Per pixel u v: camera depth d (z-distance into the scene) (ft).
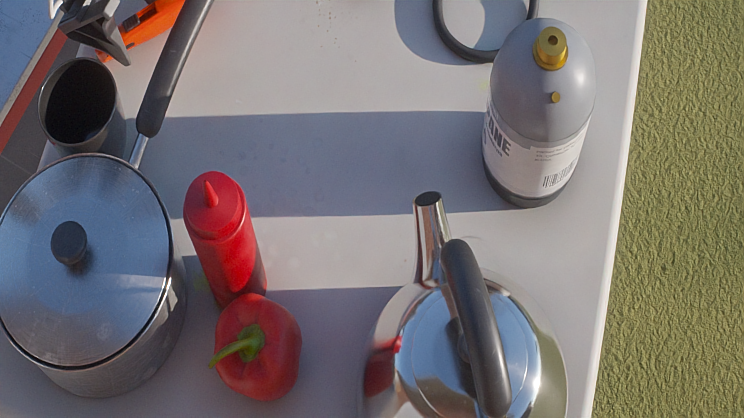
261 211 3.431
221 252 2.867
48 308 2.955
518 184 3.275
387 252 3.377
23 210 3.079
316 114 3.551
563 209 3.421
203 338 3.283
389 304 3.076
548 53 2.883
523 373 2.794
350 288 3.336
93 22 3.415
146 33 3.602
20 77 3.911
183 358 3.261
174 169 3.486
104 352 2.936
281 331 3.046
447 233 2.984
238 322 3.089
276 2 3.707
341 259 3.370
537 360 2.849
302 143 3.514
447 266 2.625
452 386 2.764
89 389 3.116
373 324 3.103
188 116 3.554
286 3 3.705
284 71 3.610
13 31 3.980
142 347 3.034
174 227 3.414
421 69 3.606
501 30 3.657
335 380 3.233
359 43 3.644
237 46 3.647
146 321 2.971
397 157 3.492
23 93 3.979
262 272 3.220
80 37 3.481
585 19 3.671
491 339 2.518
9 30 3.982
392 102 3.563
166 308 3.071
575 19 3.671
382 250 3.379
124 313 2.964
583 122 3.031
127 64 3.579
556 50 2.884
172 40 3.237
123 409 3.205
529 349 2.850
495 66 3.048
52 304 2.957
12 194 4.868
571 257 3.364
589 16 3.675
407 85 3.585
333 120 3.542
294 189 3.456
